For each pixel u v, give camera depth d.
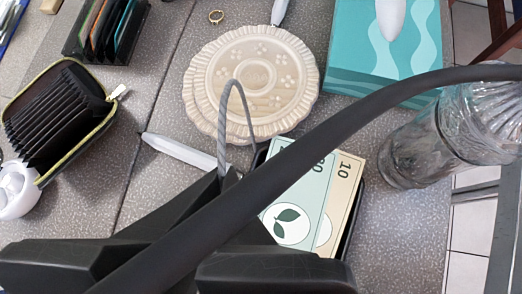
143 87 0.311
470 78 0.069
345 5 0.268
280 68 0.281
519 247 0.238
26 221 0.274
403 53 0.248
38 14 0.442
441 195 0.257
